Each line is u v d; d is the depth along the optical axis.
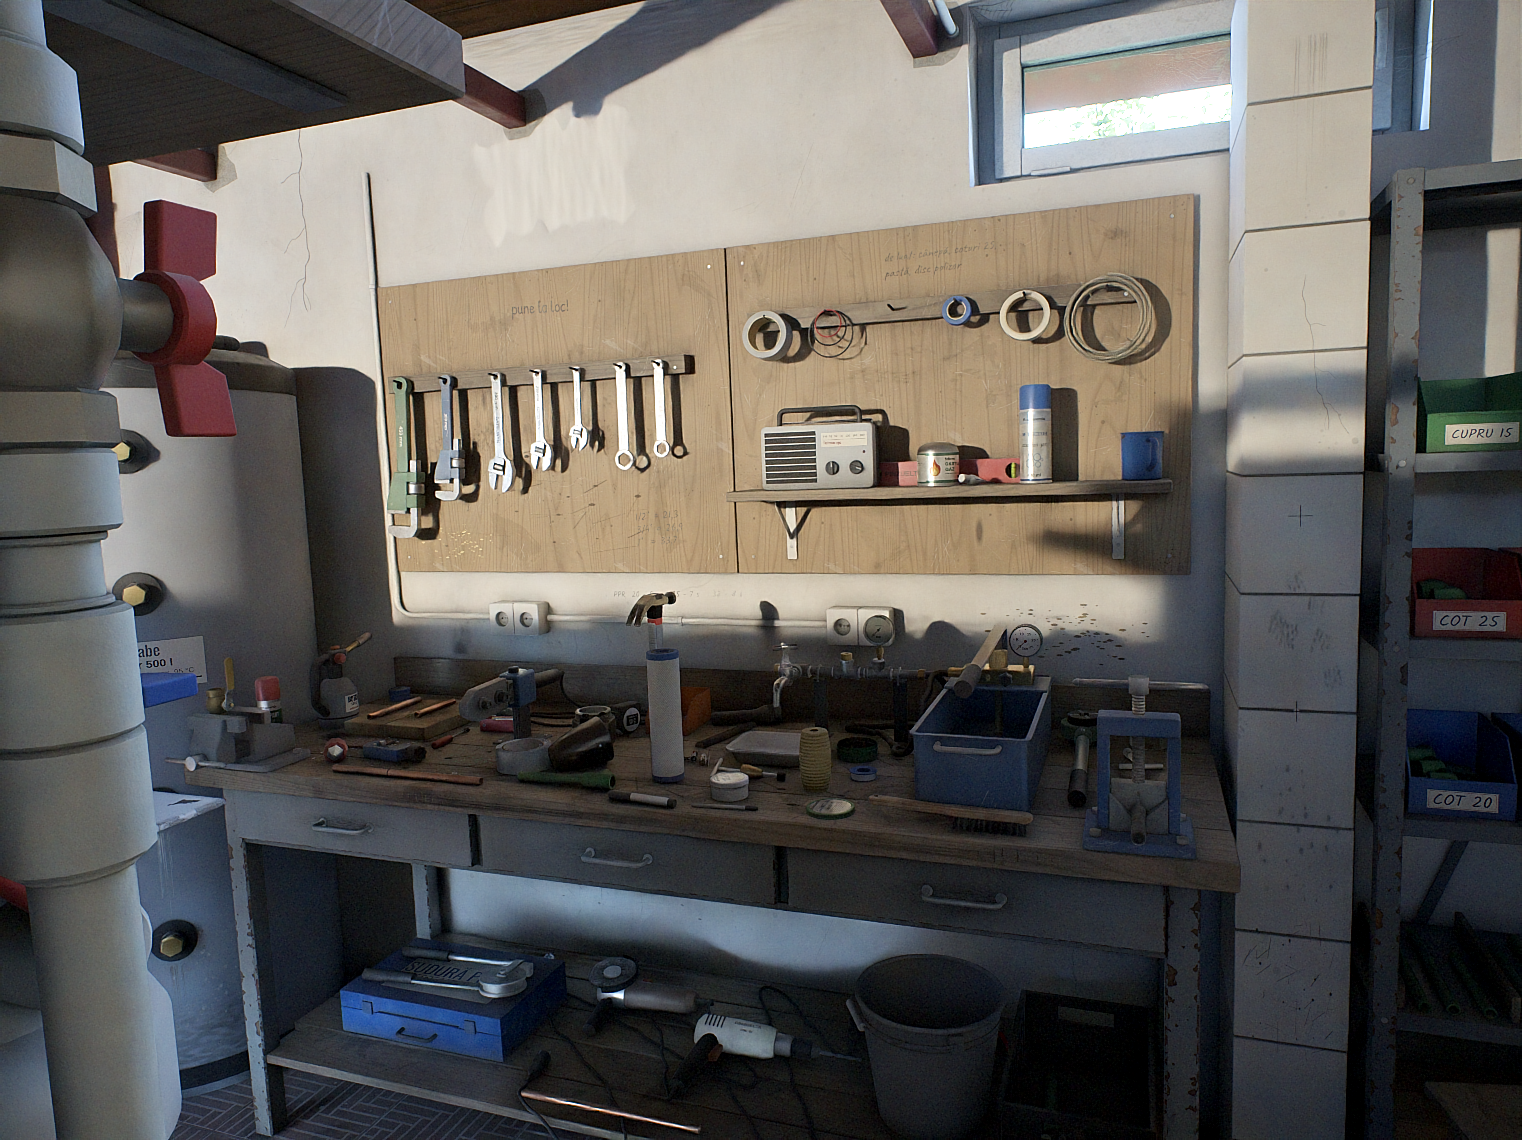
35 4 0.200
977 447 2.206
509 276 2.558
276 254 2.830
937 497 2.249
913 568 2.286
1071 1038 2.110
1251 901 1.828
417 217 2.657
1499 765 1.723
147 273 0.232
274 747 2.184
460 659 2.756
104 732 0.208
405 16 0.329
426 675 2.790
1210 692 2.099
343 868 3.006
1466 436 1.612
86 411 0.204
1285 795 1.788
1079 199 2.097
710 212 2.377
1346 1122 2.014
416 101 0.361
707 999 2.454
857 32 2.213
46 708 0.201
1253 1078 1.862
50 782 0.203
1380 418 1.957
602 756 2.048
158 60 0.317
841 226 2.274
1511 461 1.573
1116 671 2.180
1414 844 2.021
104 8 0.274
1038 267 2.120
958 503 2.234
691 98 2.361
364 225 2.717
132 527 2.279
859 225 2.260
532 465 2.529
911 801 1.683
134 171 2.975
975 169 2.243
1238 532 1.797
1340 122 1.644
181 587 2.336
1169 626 2.132
